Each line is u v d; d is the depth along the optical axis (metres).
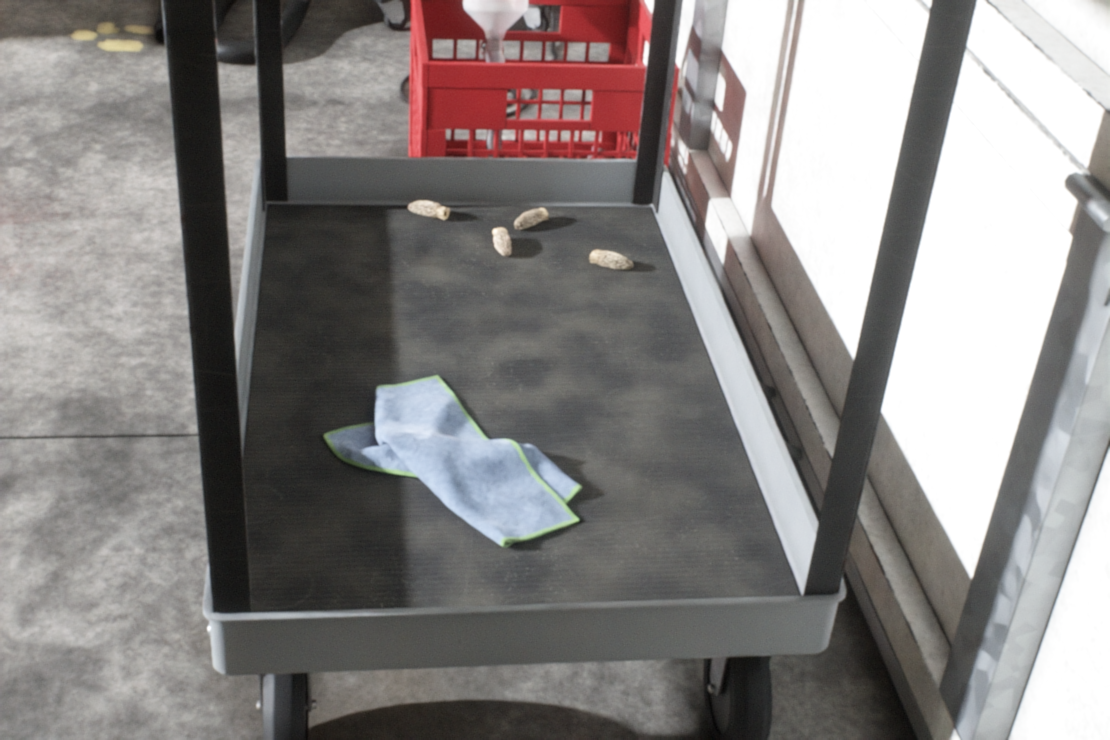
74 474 1.521
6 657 1.296
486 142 2.065
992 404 1.173
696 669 1.342
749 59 1.876
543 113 2.402
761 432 1.324
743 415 1.384
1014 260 1.131
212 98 0.834
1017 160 1.056
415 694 1.292
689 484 1.312
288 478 1.280
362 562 1.193
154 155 2.171
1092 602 1.017
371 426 1.349
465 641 1.090
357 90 2.430
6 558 1.405
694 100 2.052
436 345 1.479
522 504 1.259
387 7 2.635
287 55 2.540
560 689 1.309
